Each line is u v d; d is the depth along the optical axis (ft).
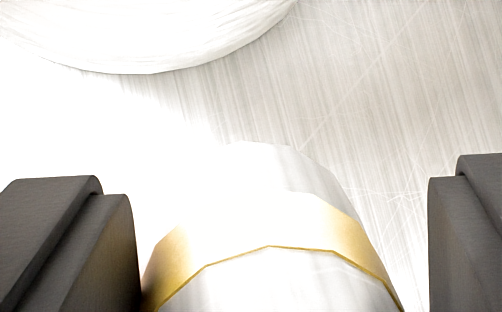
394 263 0.854
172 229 0.216
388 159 0.876
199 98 0.859
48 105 0.835
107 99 0.845
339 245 0.198
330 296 0.177
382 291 0.193
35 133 0.827
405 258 0.857
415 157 0.880
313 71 0.883
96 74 0.848
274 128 0.864
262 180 0.221
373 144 0.876
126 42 0.768
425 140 0.886
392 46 0.902
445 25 0.916
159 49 0.793
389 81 0.893
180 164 0.842
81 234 0.176
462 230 0.167
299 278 0.181
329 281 0.182
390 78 0.894
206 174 0.230
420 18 0.913
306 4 0.897
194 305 0.182
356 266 0.195
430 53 0.906
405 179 0.874
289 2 0.849
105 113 0.841
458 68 0.908
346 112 0.879
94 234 0.176
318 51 0.888
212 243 0.197
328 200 0.223
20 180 0.198
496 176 0.182
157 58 0.816
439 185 0.191
